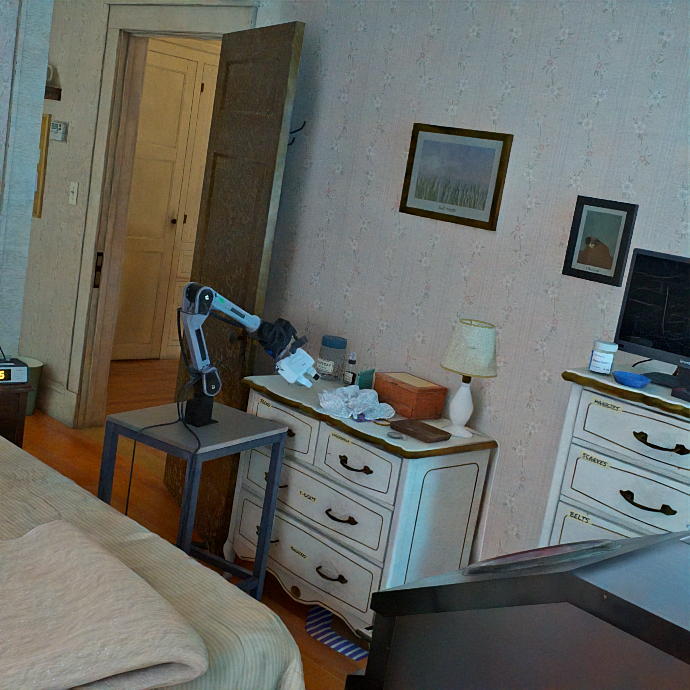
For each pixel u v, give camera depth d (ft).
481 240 10.663
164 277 22.116
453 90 10.879
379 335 11.725
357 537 9.968
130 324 21.791
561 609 5.716
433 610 6.432
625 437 8.035
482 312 10.676
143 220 21.367
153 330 22.267
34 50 11.087
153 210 21.492
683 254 9.087
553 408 10.086
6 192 11.236
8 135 11.101
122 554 6.811
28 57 11.056
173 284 22.344
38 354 17.328
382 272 11.669
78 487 7.960
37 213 17.118
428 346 11.209
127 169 15.966
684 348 8.316
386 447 9.501
